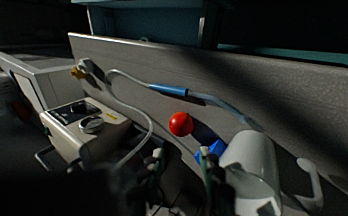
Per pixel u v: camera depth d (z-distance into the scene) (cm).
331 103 19.2
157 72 33.5
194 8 37.9
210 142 31.9
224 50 46.7
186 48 28.1
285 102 22.0
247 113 25.8
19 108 75.3
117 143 42.8
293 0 67.9
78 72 49.6
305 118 21.4
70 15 194.7
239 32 97.5
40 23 174.4
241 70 23.6
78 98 69.1
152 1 33.4
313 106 20.3
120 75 41.4
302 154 23.5
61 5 184.8
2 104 77.7
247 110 25.6
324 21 75.3
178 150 40.2
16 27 159.4
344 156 20.6
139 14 47.8
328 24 74.9
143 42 33.3
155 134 41.4
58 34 180.0
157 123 40.6
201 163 16.8
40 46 112.6
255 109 24.8
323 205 24.7
